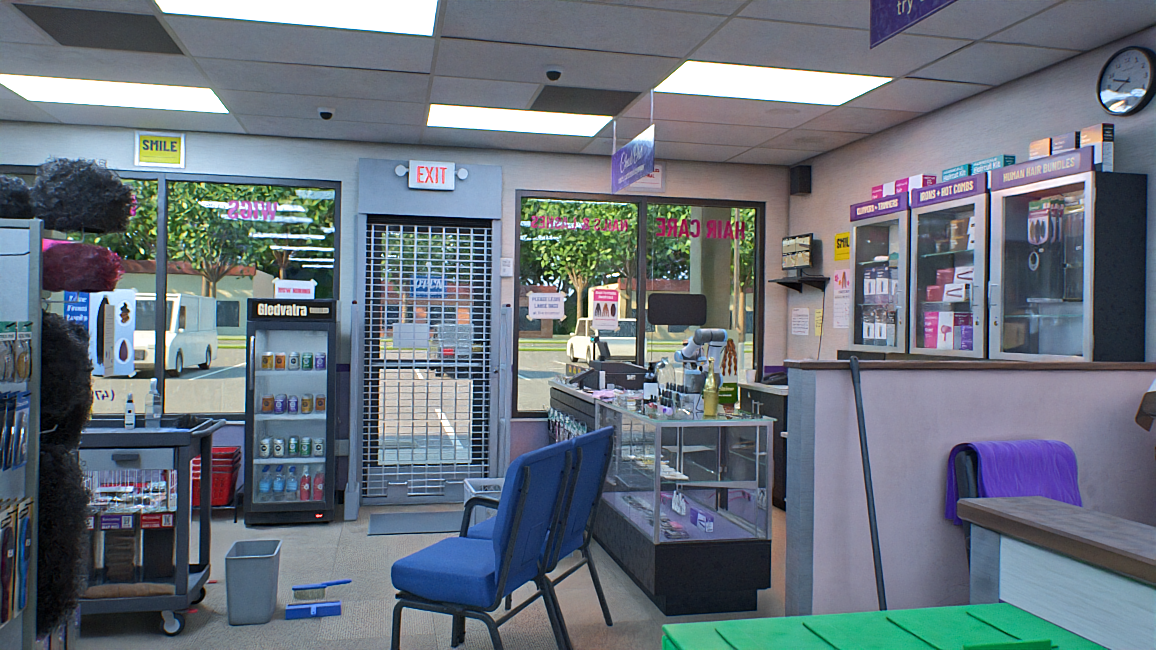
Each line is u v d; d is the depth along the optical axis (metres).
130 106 5.331
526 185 6.520
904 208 4.922
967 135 4.832
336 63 4.384
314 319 5.507
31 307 2.214
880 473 2.942
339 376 5.990
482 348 6.485
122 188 2.359
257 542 3.999
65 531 2.228
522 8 3.570
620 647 3.546
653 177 6.733
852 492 2.919
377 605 4.020
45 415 2.257
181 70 4.541
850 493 2.917
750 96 4.883
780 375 6.752
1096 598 0.889
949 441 3.000
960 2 3.426
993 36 3.818
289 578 4.416
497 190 6.313
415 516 5.828
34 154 5.791
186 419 3.950
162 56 4.303
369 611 3.936
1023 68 4.287
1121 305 3.645
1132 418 3.167
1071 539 0.904
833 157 6.295
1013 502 1.069
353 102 5.154
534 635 3.667
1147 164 3.677
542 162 6.547
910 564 2.967
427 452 6.263
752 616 3.948
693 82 4.618
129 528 3.801
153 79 4.721
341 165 6.226
